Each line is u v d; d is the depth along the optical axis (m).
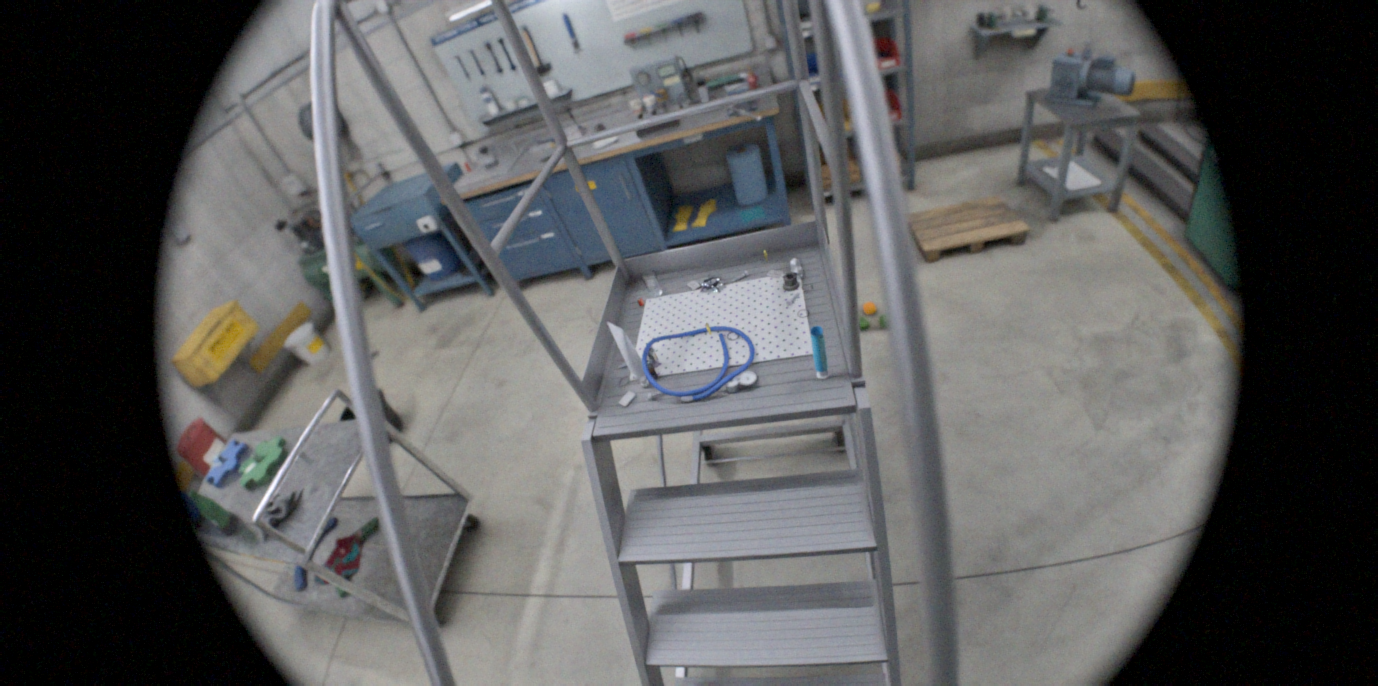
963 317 2.296
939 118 3.259
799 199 3.540
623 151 2.814
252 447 1.794
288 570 2.003
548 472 2.309
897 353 0.407
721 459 1.995
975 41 2.881
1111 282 2.170
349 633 1.901
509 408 2.730
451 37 3.029
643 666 1.130
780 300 1.234
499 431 2.613
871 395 2.124
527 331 3.257
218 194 3.329
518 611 1.821
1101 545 1.404
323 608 1.805
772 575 1.681
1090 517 1.481
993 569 1.475
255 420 3.464
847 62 0.397
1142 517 1.410
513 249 3.391
